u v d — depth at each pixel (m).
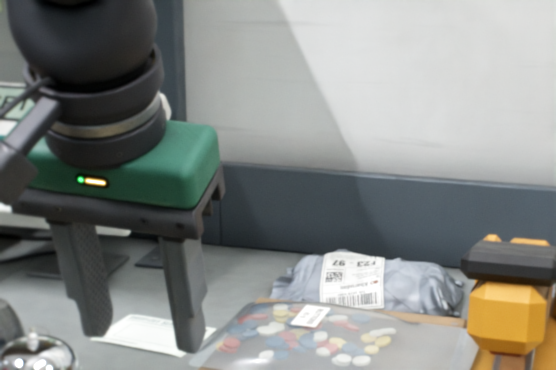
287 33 1.332
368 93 1.330
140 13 0.523
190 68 1.374
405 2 1.288
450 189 1.301
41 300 1.202
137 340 1.096
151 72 0.549
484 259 0.744
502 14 1.267
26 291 1.228
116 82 0.540
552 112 1.286
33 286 1.243
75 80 0.530
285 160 1.379
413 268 1.187
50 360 0.929
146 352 1.073
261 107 1.367
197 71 1.373
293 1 1.319
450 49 1.292
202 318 0.669
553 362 0.925
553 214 1.281
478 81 1.295
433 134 1.326
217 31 1.352
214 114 1.384
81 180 0.579
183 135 0.583
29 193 0.597
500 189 1.287
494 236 1.069
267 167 1.349
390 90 1.322
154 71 0.550
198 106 1.386
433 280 1.157
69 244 0.629
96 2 0.513
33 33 0.528
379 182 1.319
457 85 1.302
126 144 0.558
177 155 0.569
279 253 1.370
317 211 1.348
